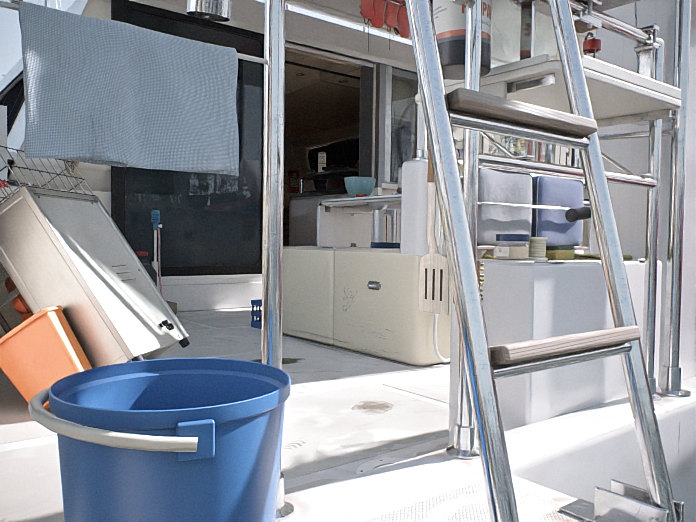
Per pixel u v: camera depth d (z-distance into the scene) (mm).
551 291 1193
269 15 737
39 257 1778
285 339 3011
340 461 1368
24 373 1689
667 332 1407
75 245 1844
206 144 683
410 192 2406
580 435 1101
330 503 797
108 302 1815
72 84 600
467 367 561
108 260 1968
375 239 3344
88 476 440
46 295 1779
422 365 2409
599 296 1303
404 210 2434
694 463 1372
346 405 1830
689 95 1533
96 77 612
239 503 462
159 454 430
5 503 1130
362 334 2646
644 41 1292
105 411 425
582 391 1275
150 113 652
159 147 656
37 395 485
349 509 782
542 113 676
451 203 577
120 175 3814
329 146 8205
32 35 575
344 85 5822
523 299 1167
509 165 1024
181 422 426
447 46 1016
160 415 424
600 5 1227
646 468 708
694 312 1596
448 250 577
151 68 649
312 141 8395
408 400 1897
